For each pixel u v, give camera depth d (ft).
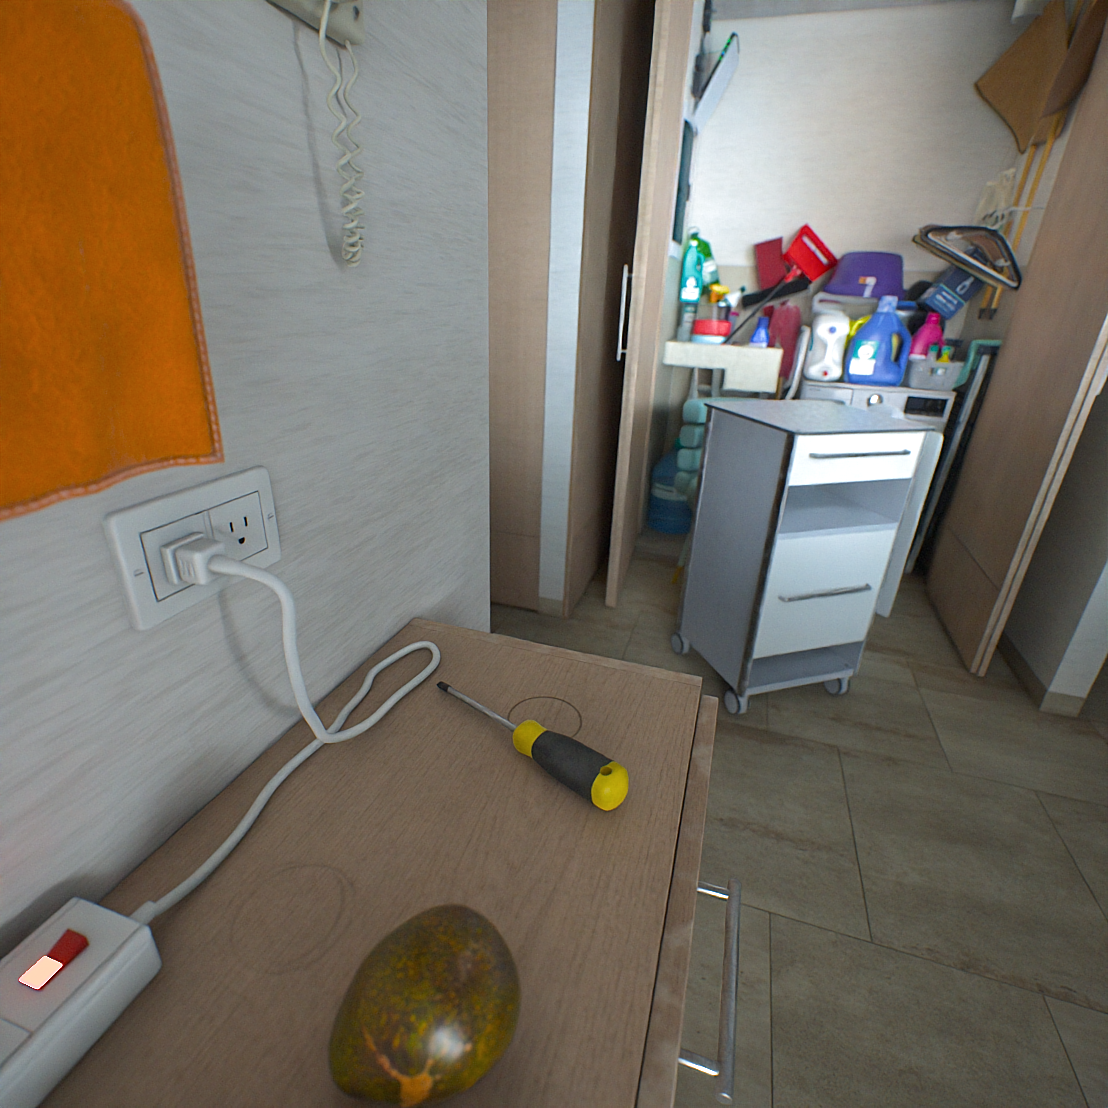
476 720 1.733
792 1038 3.345
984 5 8.243
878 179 9.298
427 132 1.849
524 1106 0.915
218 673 1.394
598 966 1.111
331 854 1.305
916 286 9.270
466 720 1.731
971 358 8.011
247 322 1.314
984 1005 3.548
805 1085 3.146
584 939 1.156
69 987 0.933
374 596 1.983
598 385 7.197
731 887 1.617
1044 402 6.123
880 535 5.473
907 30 8.569
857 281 8.787
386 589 2.048
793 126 9.369
